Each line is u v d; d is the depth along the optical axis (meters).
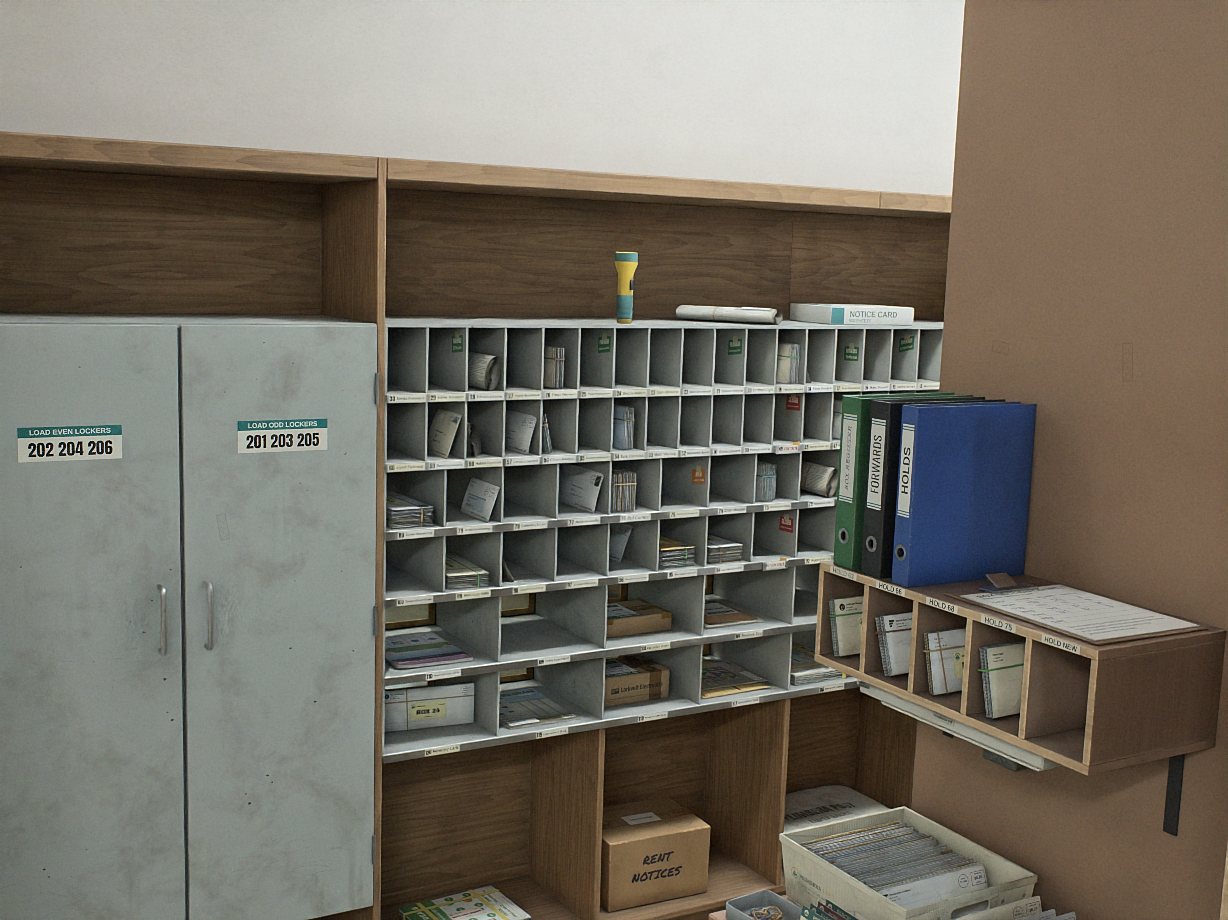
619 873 3.805
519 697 3.765
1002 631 2.175
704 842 3.921
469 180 3.225
